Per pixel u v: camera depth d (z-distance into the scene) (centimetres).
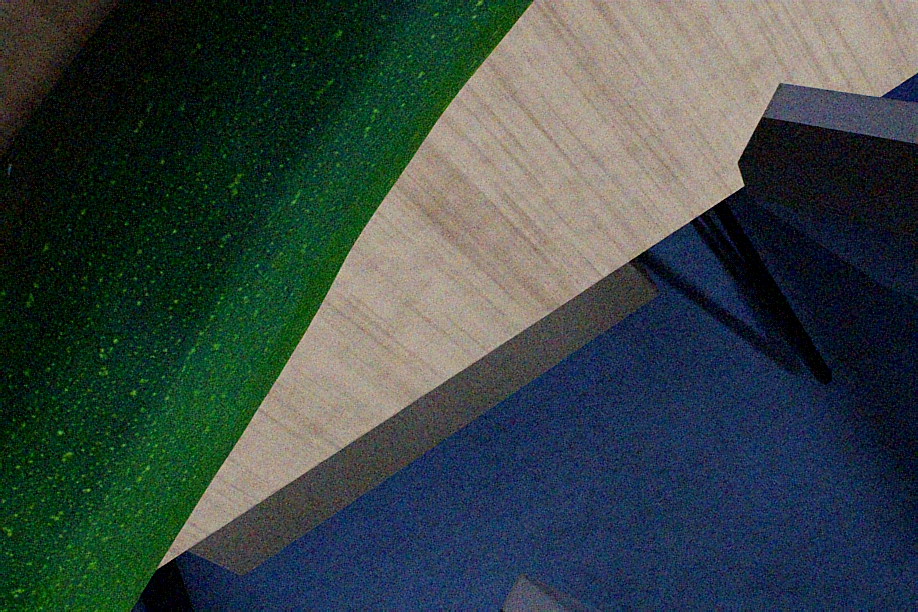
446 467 146.7
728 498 136.9
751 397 139.3
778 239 143.5
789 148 15.3
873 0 32.2
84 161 23.6
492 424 146.6
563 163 32.1
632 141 32.4
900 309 137.6
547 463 143.5
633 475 140.5
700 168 33.8
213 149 23.1
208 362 24.7
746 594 133.6
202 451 25.8
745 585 133.9
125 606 27.3
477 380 137.0
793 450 136.5
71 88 24.1
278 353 25.6
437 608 142.3
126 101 23.4
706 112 32.7
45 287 24.1
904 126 14.2
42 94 26.3
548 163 32.0
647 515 138.8
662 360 143.2
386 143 23.8
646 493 139.5
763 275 135.2
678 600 135.4
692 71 31.7
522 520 142.5
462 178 31.3
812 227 15.7
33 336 24.2
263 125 23.0
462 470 146.0
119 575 26.4
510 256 33.5
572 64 30.3
